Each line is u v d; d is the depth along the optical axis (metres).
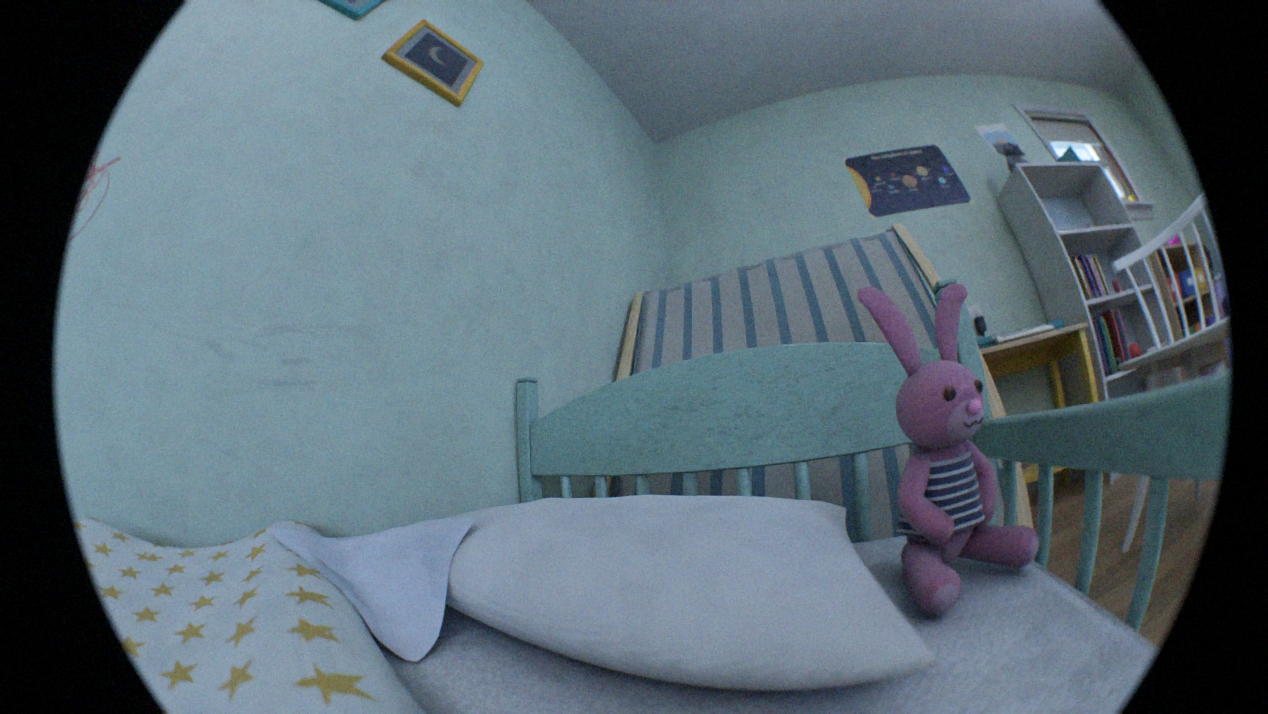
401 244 0.476
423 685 0.102
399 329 0.465
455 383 0.552
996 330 0.885
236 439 0.201
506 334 0.683
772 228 1.490
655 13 1.023
